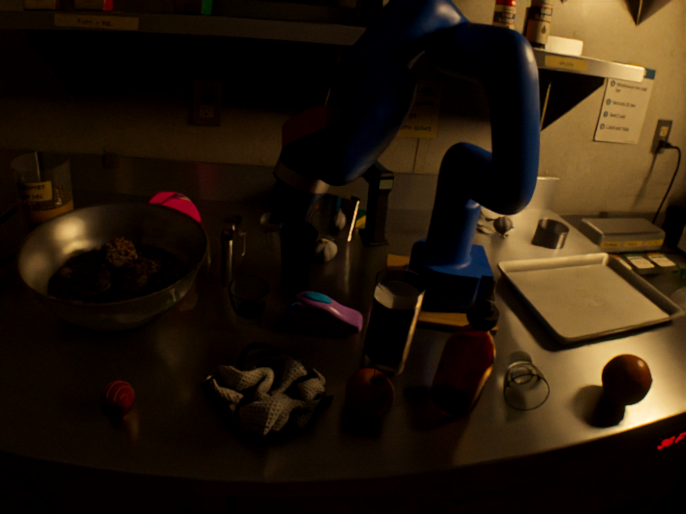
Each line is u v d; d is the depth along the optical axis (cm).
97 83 93.5
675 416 42.9
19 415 38.4
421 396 49.5
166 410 43.9
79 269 56.7
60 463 34.4
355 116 46.0
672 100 108.6
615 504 54.1
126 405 40.2
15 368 44.7
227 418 44.1
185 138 99.2
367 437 43.1
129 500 38.1
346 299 69.5
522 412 46.3
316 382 47.5
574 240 94.5
